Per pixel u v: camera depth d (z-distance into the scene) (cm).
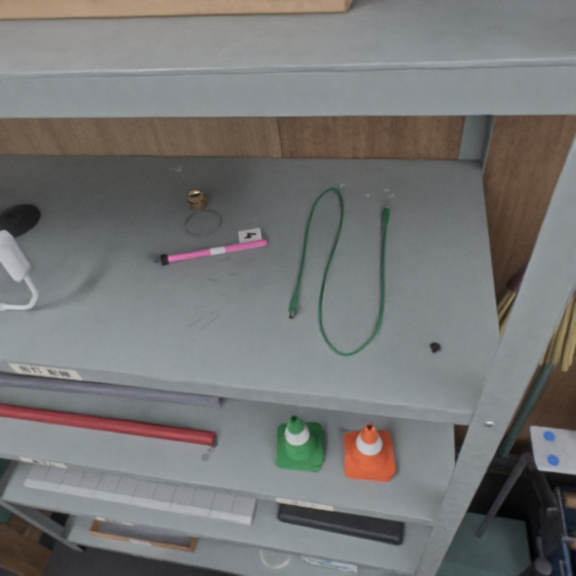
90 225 77.9
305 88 27.5
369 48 26.9
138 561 157.9
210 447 89.3
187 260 70.0
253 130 82.0
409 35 27.5
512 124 73.0
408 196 73.8
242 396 57.2
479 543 143.0
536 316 37.5
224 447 89.0
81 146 91.4
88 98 30.6
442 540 82.9
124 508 119.7
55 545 164.1
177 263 69.8
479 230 67.4
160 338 61.2
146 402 97.0
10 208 81.9
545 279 34.5
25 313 66.7
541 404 127.6
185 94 29.1
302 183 78.9
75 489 122.3
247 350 58.5
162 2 32.8
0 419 98.2
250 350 58.5
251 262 68.3
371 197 74.6
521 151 76.0
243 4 31.6
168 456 89.1
